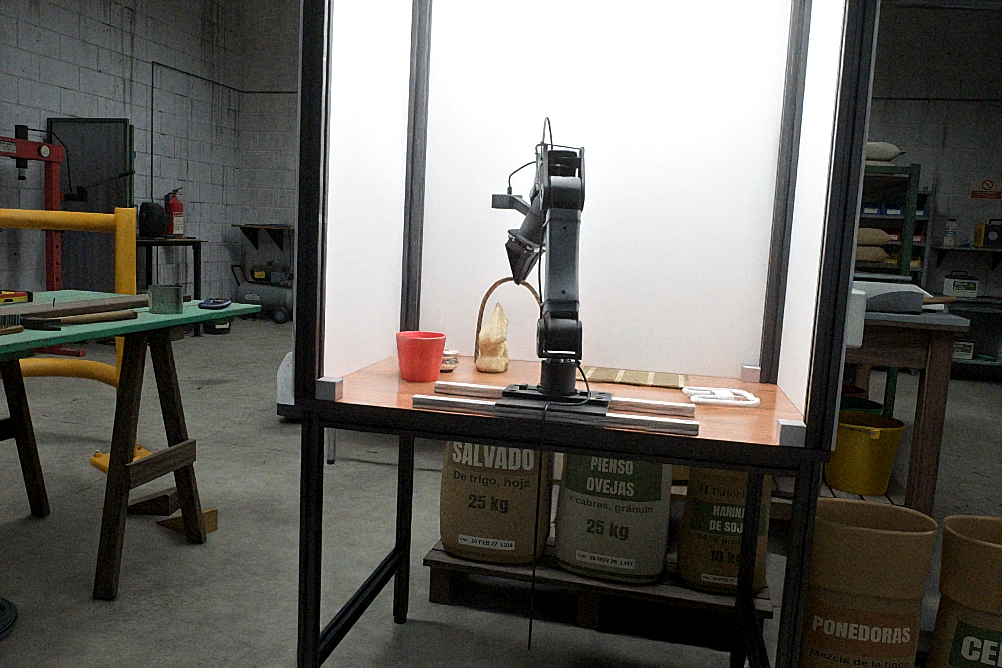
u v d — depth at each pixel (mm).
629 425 1308
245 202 8475
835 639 1678
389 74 1770
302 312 1395
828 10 1514
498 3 1881
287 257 8422
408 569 2068
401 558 2017
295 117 8229
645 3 1811
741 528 2012
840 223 1203
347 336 1644
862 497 2632
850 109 1183
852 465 2639
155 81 6988
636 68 1831
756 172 1801
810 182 1579
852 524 1820
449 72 1923
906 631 1660
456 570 2162
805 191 1627
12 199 5597
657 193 1852
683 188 1839
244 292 8138
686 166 1832
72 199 5621
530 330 1951
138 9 6696
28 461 2574
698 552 2046
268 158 8354
